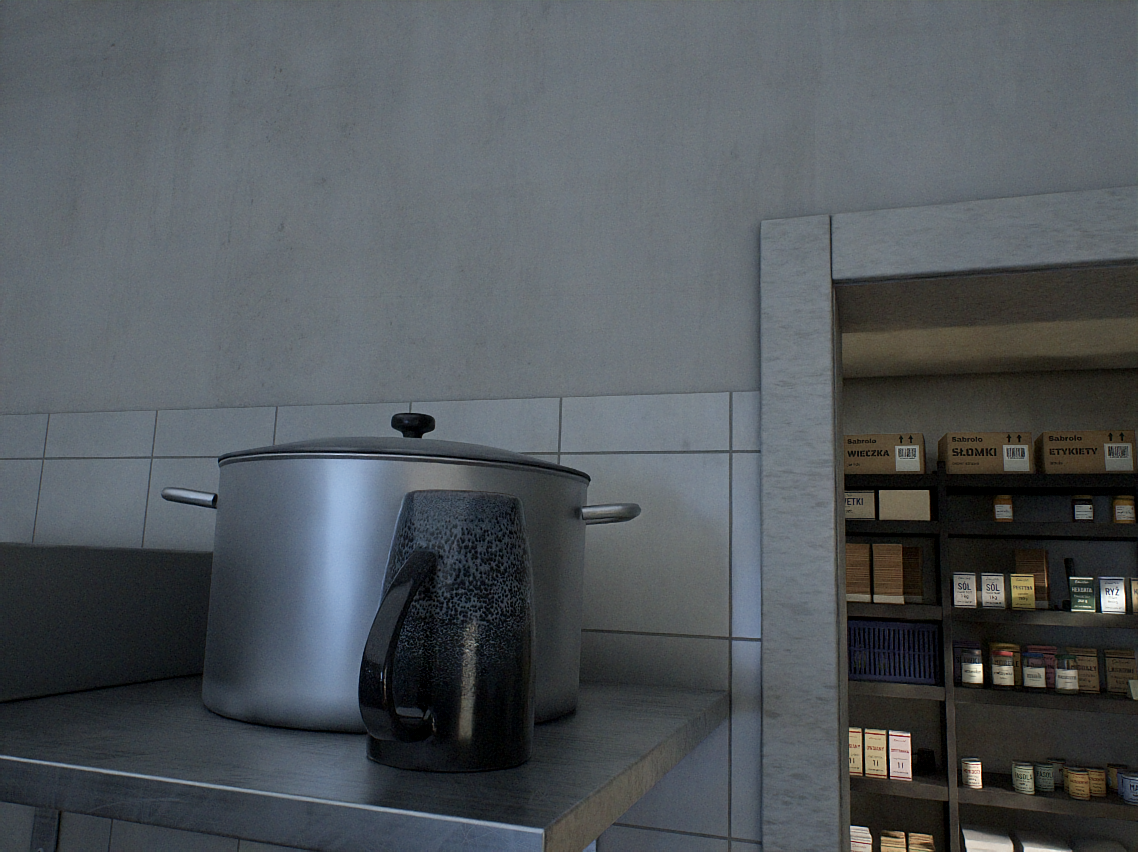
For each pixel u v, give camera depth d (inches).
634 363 30.76
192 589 27.01
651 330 30.76
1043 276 27.31
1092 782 151.37
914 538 178.17
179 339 37.50
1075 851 153.86
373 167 35.72
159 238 38.80
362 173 35.85
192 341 37.26
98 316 39.21
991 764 167.33
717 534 28.75
